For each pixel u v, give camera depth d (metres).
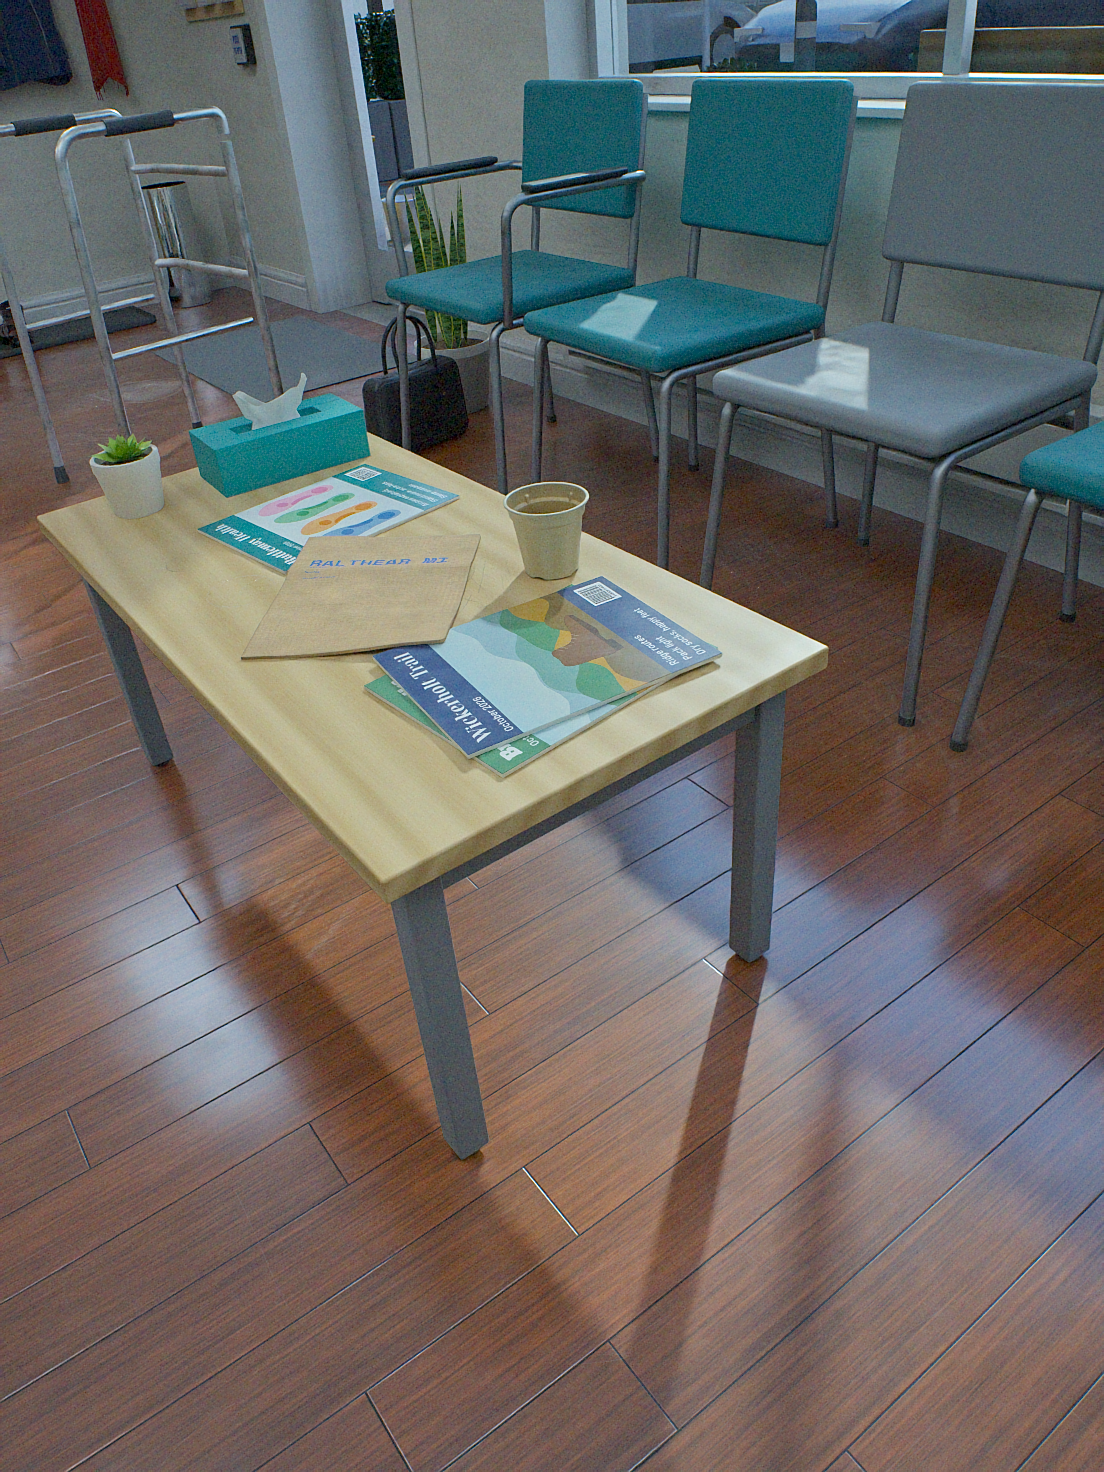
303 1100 1.156
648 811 1.517
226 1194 1.068
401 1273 0.987
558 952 1.308
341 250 4.185
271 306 4.442
